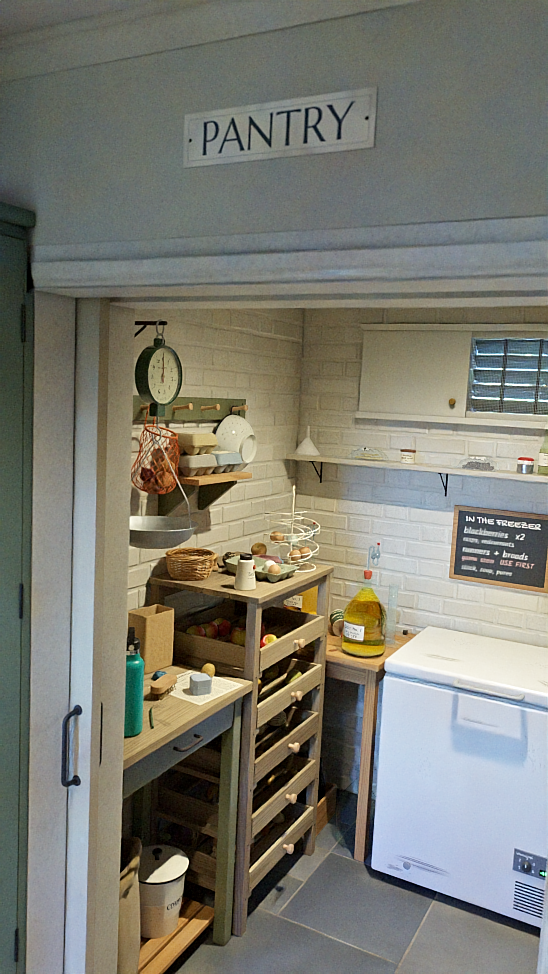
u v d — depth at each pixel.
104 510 1.638
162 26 1.281
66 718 1.650
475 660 2.870
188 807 2.700
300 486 3.555
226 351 2.937
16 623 1.526
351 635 2.980
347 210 1.180
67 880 1.744
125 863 2.322
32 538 1.545
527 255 1.046
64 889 1.741
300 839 3.175
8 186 1.494
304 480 3.547
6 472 1.465
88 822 1.700
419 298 1.333
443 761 2.767
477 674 2.723
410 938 2.630
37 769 1.625
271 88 1.221
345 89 1.165
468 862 2.756
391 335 3.258
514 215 1.068
